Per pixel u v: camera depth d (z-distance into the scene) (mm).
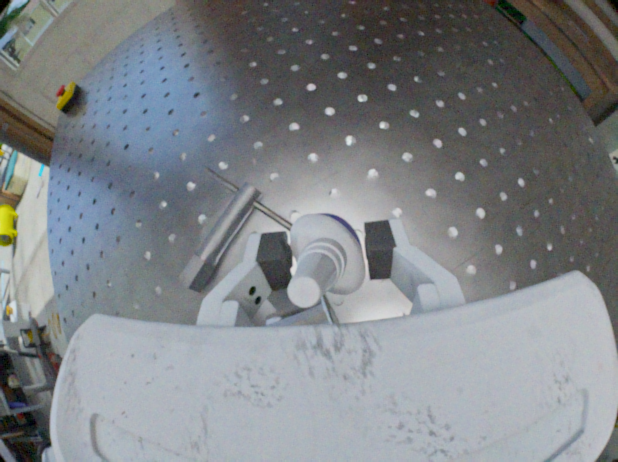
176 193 301
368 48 315
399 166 279
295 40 331
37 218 1351
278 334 59
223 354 55
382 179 278
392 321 56
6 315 1309
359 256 102
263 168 293
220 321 71
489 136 274
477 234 256
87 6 315
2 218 1126
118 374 50
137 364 53
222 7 383
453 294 65
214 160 303
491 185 264
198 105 324
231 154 301
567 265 230
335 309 260
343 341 54
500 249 253
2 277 1405
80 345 56
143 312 279
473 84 290
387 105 294
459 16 325
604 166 237
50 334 1135
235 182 294
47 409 1013
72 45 432
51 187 354
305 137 295
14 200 1404
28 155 611
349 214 275
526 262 242
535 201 253
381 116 292
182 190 301
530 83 284
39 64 338
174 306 276
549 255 238
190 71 343
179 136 317
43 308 1182
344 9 341
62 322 293
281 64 322
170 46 372
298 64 319
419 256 78
